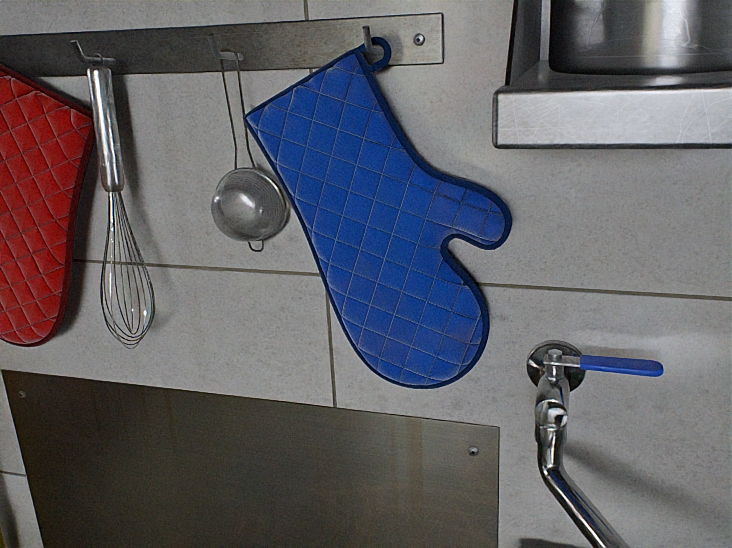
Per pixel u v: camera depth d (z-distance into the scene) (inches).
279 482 30.65
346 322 25.08
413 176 22.62
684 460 24.88
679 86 12.56
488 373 26.02
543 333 24.85
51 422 33.60
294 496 30.66
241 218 24.59
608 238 23.07
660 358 23.91
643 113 12.83
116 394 31.77
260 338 28.54
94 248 29.53
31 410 33.73
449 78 22.88
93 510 34.79
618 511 26.33
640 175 22.14
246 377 29.41
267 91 24.92
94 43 26.03
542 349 24.74
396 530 29.61
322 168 23.37
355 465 29.12
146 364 30.80
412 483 28.56
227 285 28.16
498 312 25.09
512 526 27.95
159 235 28.34
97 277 29.98
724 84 12.36
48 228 27.69
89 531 35.39
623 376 24.51
